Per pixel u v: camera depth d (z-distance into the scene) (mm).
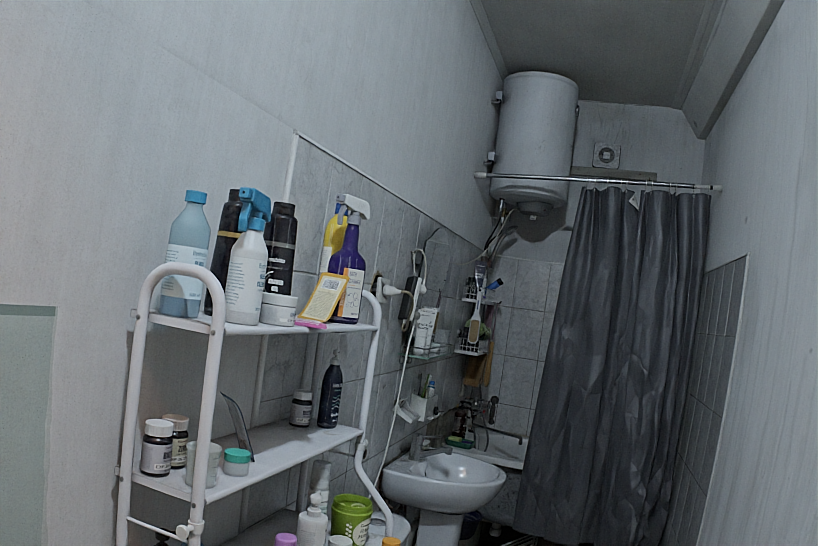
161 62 926
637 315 2901
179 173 1015
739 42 2347
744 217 2301
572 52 3141
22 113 692
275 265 1131
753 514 1553
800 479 1264
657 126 3687
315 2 1371
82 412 858
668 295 2879
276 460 1116
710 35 2617
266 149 1272
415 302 2237
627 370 2923
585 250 3043
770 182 1950
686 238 2875
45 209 753
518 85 3345
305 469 1524
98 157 833
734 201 2533
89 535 884
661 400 2806
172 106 970
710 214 3128
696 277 2853
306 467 1526
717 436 2154
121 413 943
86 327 852
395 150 2025
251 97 1189
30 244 736
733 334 2182
